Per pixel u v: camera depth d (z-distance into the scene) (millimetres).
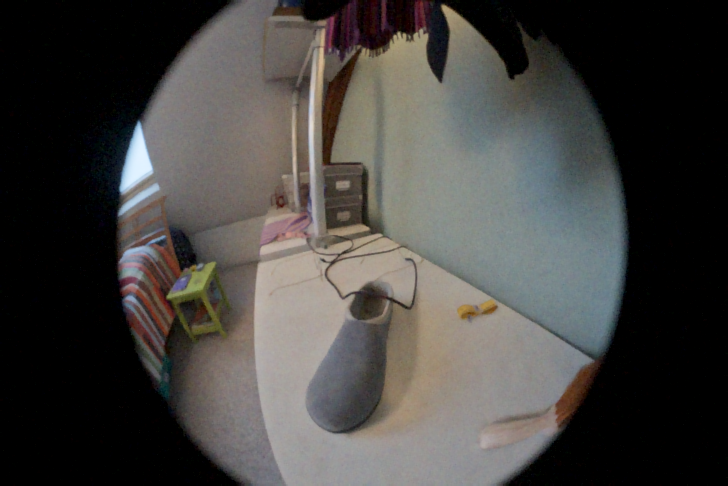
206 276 663
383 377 169
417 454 92
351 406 127
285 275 427
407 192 600
